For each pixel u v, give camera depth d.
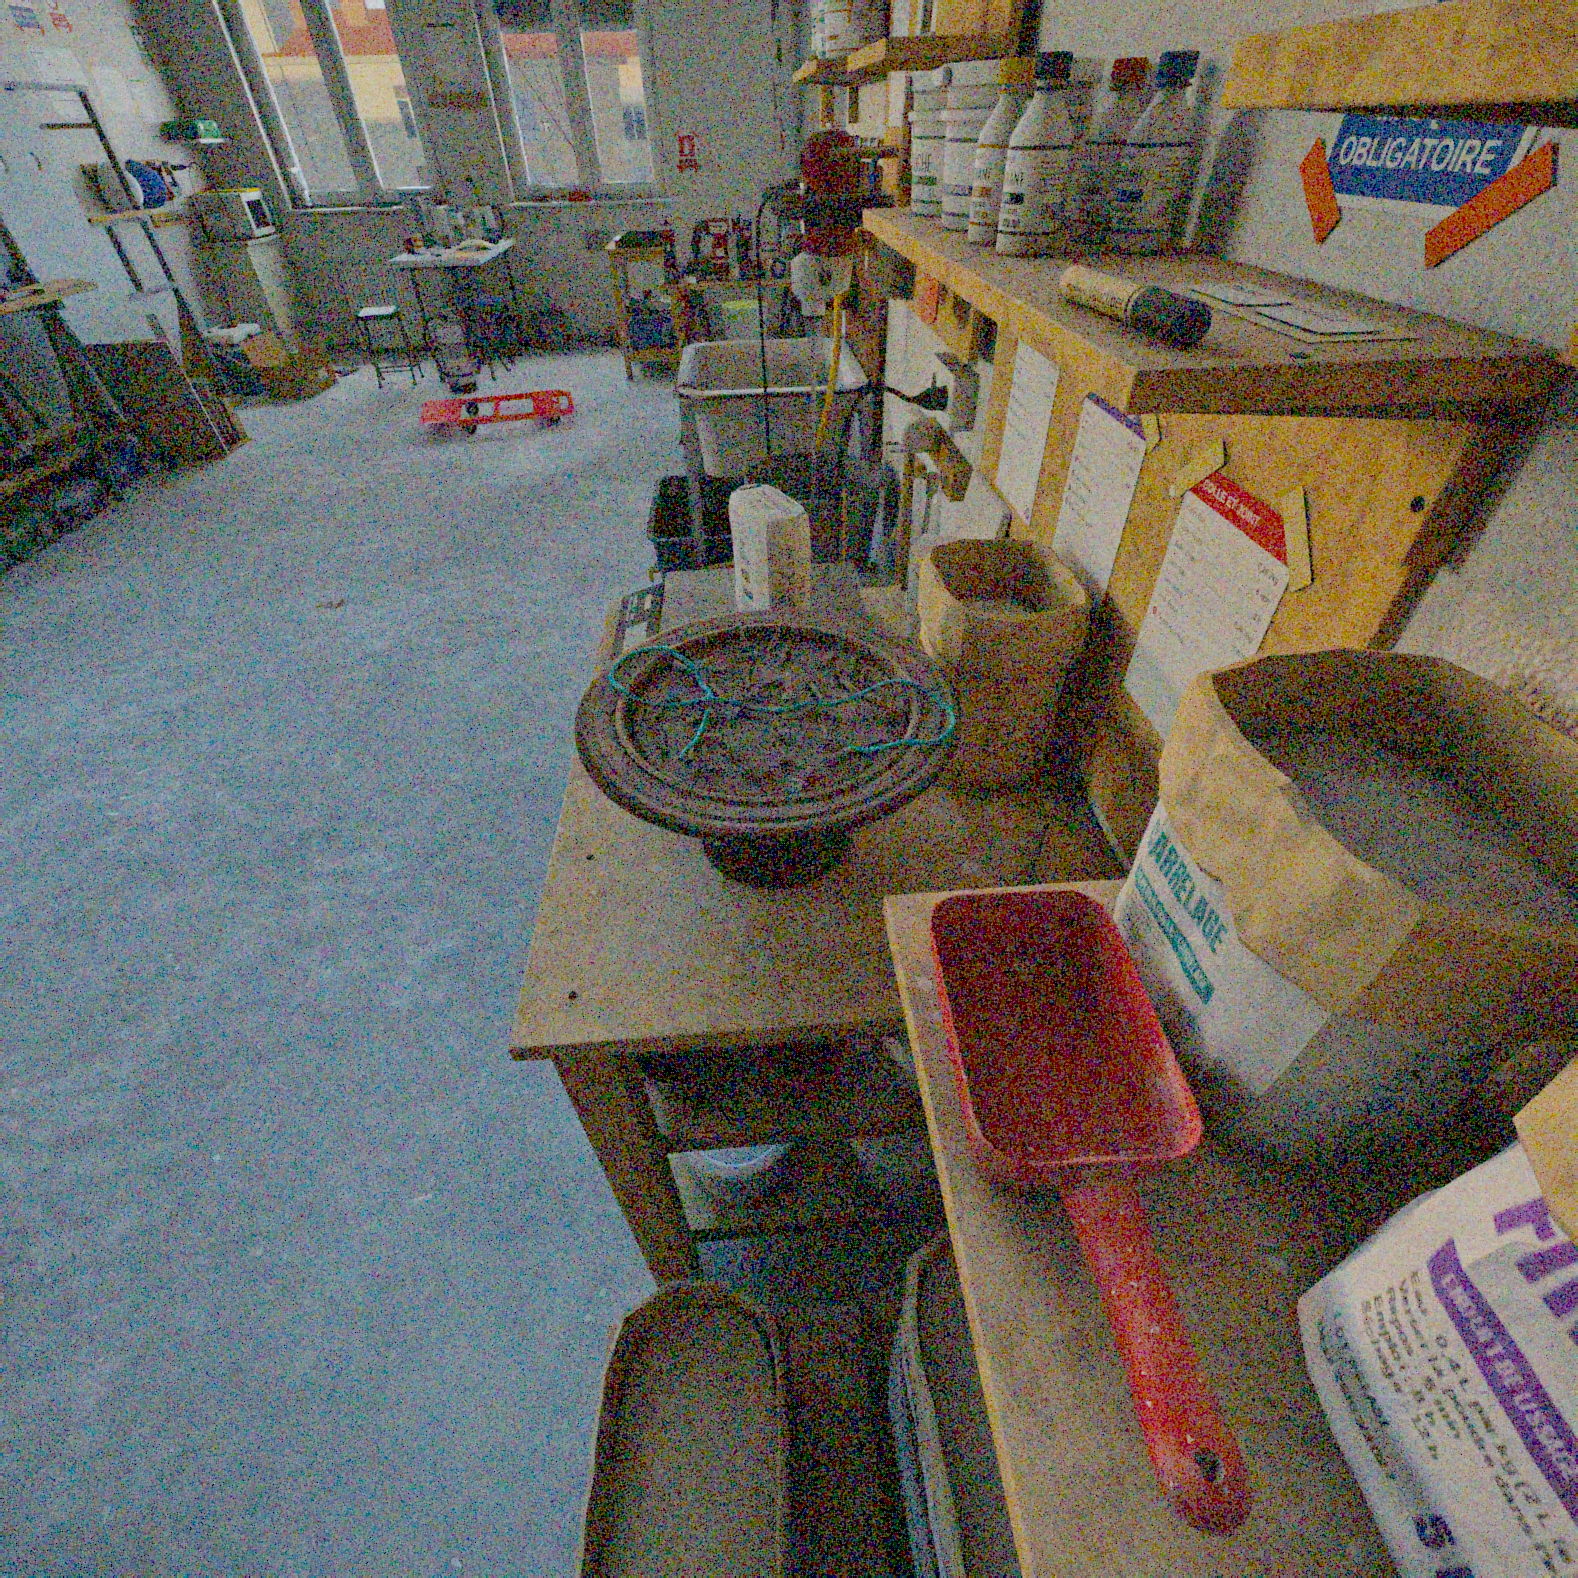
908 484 1.371
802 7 5.187
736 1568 0.708
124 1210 1.296
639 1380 0.821
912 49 0.852
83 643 2.752
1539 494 0.348
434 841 1.952
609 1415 0.774
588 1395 1.095
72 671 2.609
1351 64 0.201
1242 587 0.541
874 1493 0.906
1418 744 0.383
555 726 2.316
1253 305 0.415
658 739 0.677
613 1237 1.250
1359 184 0.434
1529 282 0.347
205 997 1.613
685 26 5.205
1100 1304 0.339
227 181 5.558
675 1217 1.005
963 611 0.721
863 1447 0.937
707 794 0.607
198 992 1.622
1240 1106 0.362
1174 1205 0.370
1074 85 0.630
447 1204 1.293
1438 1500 0.251
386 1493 1.020
